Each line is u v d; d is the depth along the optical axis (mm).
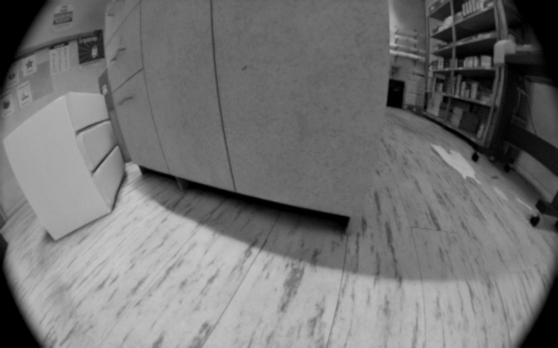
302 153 296
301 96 244
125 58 330
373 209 451
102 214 424
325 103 237
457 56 1186
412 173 613
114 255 298
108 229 376
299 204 360
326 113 244
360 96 211
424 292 213
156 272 287
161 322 192
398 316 192
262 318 228
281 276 303
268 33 204
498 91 530
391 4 1921
